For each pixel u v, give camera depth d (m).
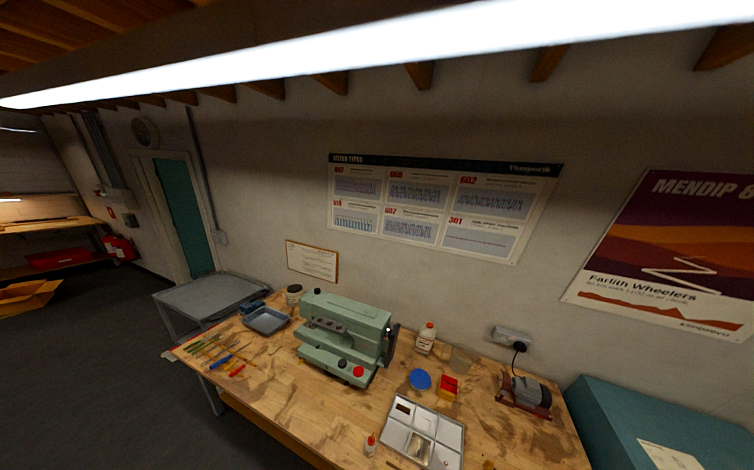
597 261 0.753
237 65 0.285
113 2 0.527
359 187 1.032
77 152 2.276
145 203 2.031
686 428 0.741
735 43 0.446
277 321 1.228
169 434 1.185
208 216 1.689
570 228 0.755
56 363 1.523
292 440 1.087
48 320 1.894
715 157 0.568
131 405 1.307
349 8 0.186
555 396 0.924
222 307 1.399
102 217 2.711
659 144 0.599
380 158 0.937
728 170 0.567
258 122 1.145
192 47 0.271
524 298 0.912
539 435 0.774
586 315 0.837
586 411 0.846
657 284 0.709
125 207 2.093
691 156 0.584
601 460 0.726
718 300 0.663
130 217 2.245
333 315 0.860
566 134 0.669
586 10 0.153
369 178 0.993
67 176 2.610
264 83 0.914
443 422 0.787
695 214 0.616
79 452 1.086
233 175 1.386
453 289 1.036
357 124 0.929
